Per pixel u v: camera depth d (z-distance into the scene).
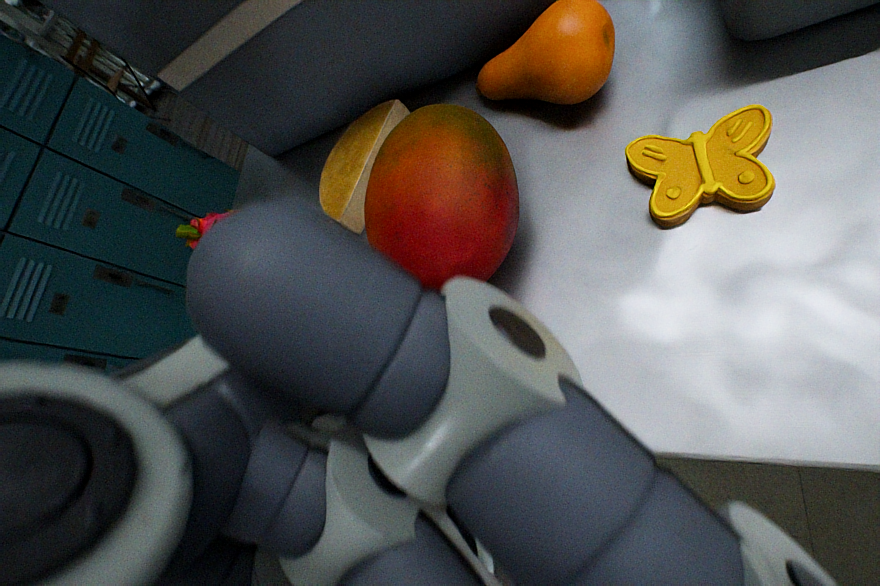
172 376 0.052
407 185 0.230
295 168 0.489
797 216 0.207
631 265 0.245
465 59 0.363
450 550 0.053
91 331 1.310
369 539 0.051
